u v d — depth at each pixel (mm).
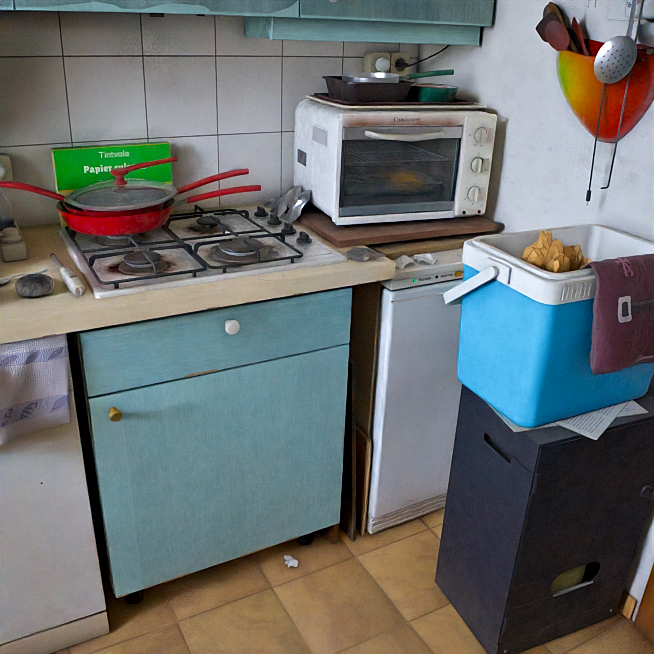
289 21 1545
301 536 1931
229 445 1568
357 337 1817
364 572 1836
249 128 1915
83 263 1472
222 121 1869
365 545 1934
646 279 1270
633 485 1487
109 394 1373
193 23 1731
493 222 1862
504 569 1474
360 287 1757
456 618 1699
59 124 1670
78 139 1705
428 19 1670
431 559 1889
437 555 1905
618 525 1529
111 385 1365
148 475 1491
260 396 1557
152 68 1726
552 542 1452
